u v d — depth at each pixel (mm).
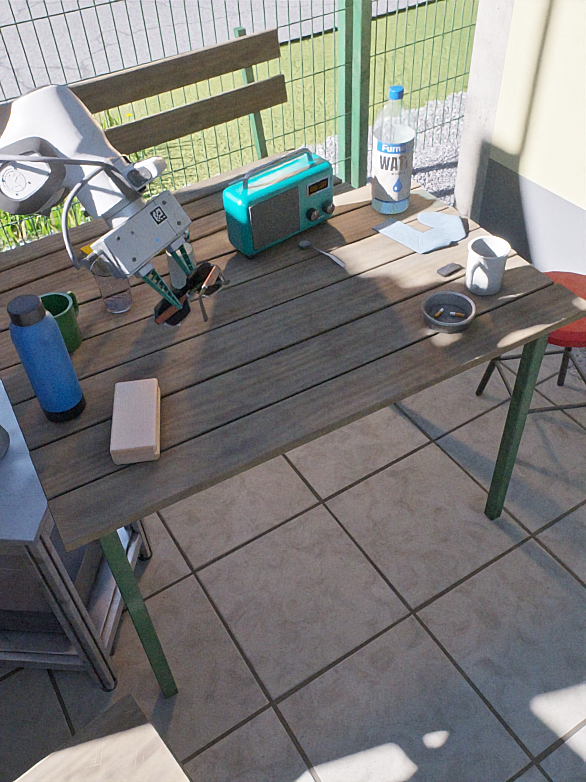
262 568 1909
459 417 2255
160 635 1791
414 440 2199
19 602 1592
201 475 1194
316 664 1721
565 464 2108
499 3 2280
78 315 1511
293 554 1935
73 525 1136
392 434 2220
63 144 974
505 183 2570
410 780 1538
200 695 1683
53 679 1729
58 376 1219
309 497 2065
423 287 1521
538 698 1645
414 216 1719
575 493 2035
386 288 1525
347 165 3207
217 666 1729
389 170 1644
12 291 2085
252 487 2099
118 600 1708
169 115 2320
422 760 1564
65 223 975
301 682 1695
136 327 1472
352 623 1789
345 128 3080
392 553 1924
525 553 1906
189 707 1665
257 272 1590
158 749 1172
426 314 1415
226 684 1698
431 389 2347
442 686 1671
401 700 1653
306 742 1601
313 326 1448
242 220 1537
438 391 2339
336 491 2077
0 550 1282
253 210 1527
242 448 1231
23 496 1313
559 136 2287
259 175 1575
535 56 2244
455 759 1562
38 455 1242
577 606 1796
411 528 1976
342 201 1780
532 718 1616
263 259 1623
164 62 2244
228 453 1225
